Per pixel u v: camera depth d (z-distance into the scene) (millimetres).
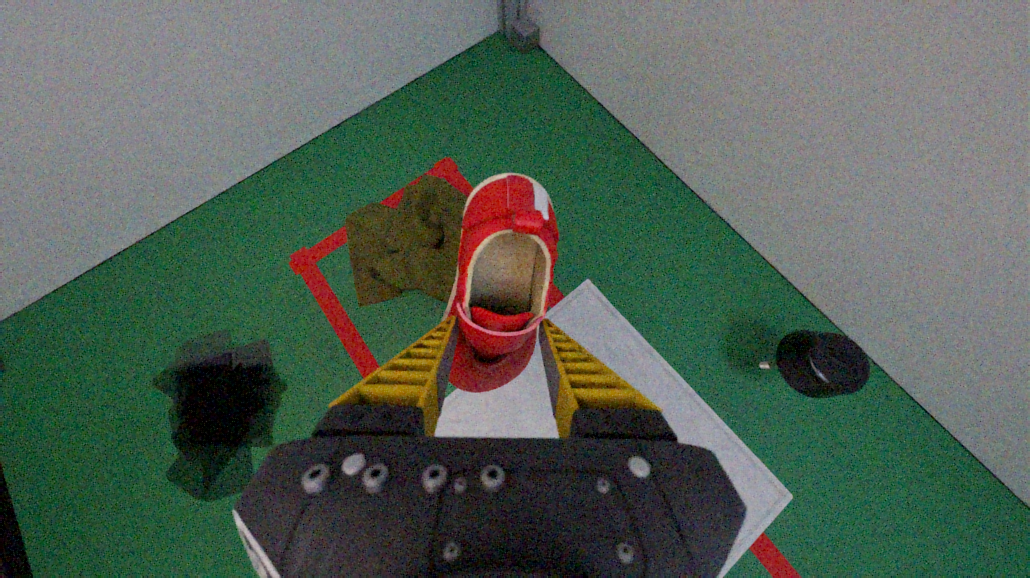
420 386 129
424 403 119
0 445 432
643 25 421
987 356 336
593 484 83
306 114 518
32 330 474
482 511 75
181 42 369
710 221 504
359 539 69
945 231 305
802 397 432
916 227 320
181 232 513
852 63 288
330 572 64
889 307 385
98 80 353
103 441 431
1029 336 301
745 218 471
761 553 385
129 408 442
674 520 76
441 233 487
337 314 473
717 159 450
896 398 429
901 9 249
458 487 79
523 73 590
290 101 489
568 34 533
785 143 370
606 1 443
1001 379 338
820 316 461
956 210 290
